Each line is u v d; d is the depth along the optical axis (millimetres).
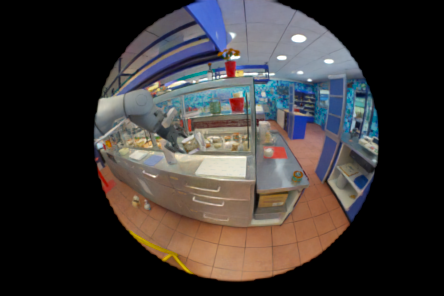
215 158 729
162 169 622
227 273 378
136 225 630
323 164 1374
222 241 754
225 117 3073
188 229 858
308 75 3124
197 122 3248
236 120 3082
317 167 1564
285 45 1285
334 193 988
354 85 1603
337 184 1001
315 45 950
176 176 625
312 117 4962
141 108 229
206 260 504
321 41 761
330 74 2135
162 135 355
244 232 866
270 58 2122
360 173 713
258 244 692
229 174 564
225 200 649
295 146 2753
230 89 5370
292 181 567
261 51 1733
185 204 789
